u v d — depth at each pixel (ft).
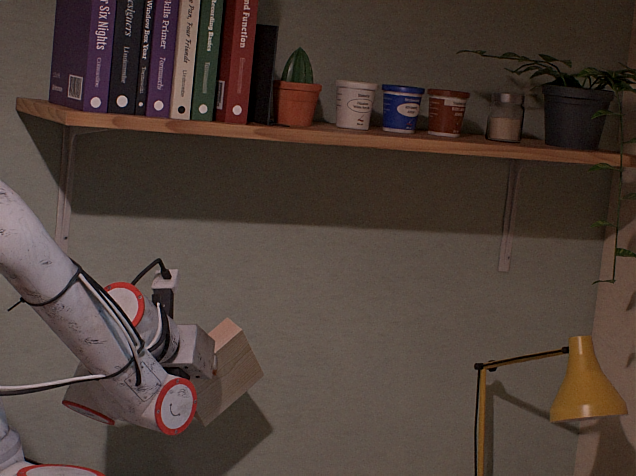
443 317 10.222
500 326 10.404
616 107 10.471
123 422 9.472
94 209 9.178
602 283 10.614
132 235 9.296
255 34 8.877
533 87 9.694
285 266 9.719
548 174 10.352
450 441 10.402
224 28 8.586
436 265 10.136
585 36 10.285
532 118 10.232
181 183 9.361
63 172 9.051
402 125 9.327
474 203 10.169
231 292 9.606
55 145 9.023
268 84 8.718
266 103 8.734
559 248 10.482
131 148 9.203
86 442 9.401
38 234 7.000
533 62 10.165
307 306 9.824
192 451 9.683
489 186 10.192
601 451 10.579
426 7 9.799
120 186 9.216
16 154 8.943
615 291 10.493
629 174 10.397
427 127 9.943
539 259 10.435
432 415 10.314
